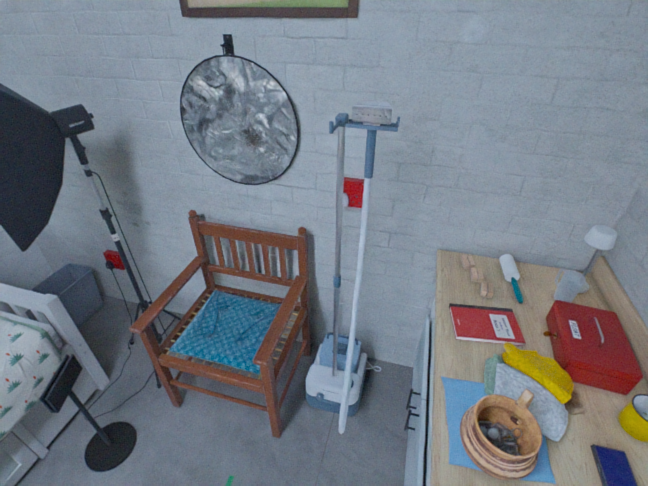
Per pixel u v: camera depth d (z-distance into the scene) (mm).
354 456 1654
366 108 941
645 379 992
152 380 1982
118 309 2432
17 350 1422
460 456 831
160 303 1579
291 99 1354
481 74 1135
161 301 1589
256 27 1241
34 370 1460
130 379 1986
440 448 848
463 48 1108
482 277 1326
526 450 801
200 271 2090
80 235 2220
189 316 1820
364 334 2006
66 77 1576
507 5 1017
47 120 1219
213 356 1573
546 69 1078
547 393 903
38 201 1204
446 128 1259
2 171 1090
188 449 1678
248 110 1405
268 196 1644
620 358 951
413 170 1381
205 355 1583
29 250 2374
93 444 1671
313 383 1705
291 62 1277
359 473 1594
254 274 1850
